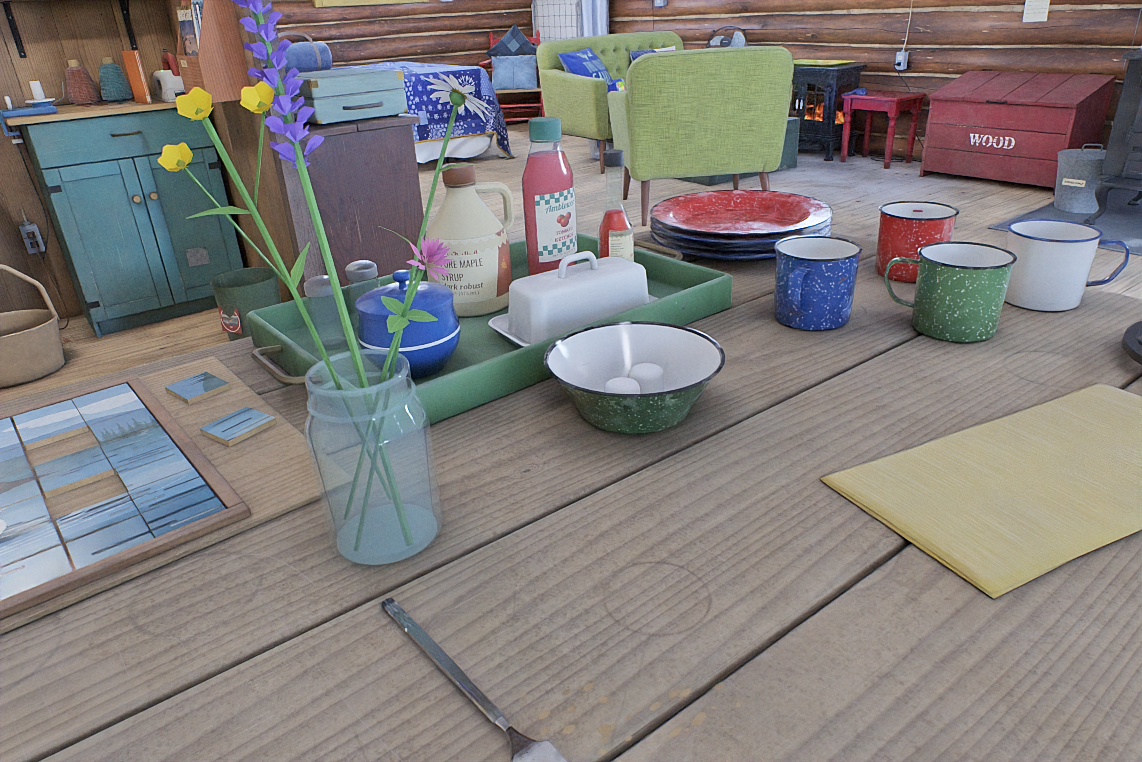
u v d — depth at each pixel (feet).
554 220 3.163
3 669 1.479
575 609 1.549
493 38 24.125
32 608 1.606
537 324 2.612
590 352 2.390
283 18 20.388
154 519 1.839
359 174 9.002
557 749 1.261
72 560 1.744
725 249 3.331
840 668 1.383
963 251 2.712
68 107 9.482
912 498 1.802
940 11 16.071
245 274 9.252
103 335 9.958
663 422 2.106
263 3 7.675
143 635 1.543
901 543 1.695
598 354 2.402
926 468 1.916
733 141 12.978
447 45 23.317
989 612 1.487
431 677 1.410
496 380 2.359
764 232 3.284
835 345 2.628
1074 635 1.425
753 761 1.224
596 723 1.302
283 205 8.648
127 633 1.550
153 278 9.994
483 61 23.250
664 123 12.679
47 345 8.756
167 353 9.308
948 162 15.250
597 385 2.387
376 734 1.304
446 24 23.098
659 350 2.398
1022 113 13.930
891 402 2.250
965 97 14.568
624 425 2.101
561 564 1.675
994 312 2.546
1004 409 2.182
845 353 2.566
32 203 9.980
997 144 14.425
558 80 17.510
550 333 2.634
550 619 1.527
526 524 1.830
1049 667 1.362
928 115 15.287
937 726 1.265
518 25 24.588
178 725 1.341
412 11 22.409
